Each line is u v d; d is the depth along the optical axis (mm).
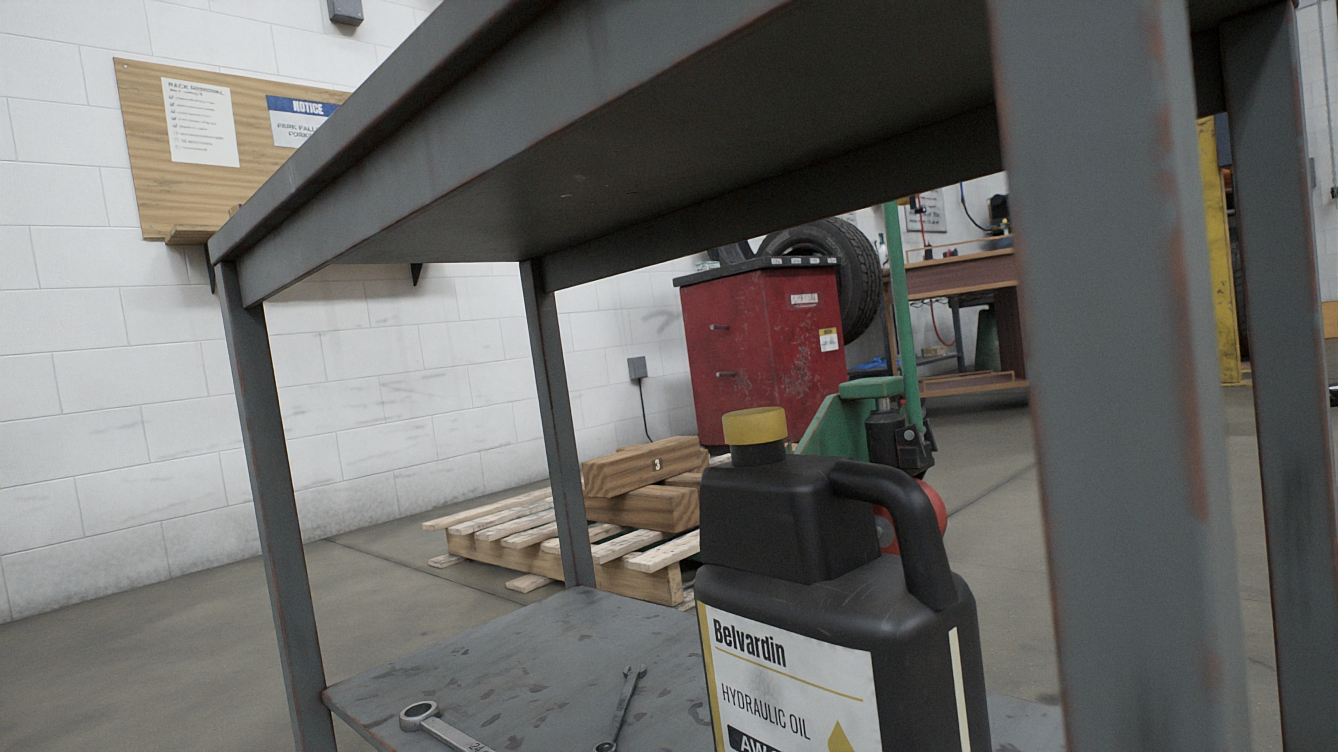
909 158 618
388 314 2971
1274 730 838
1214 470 163
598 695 712
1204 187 3456
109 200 2338
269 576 795
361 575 2112
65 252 2252
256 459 777
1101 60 157
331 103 2840
